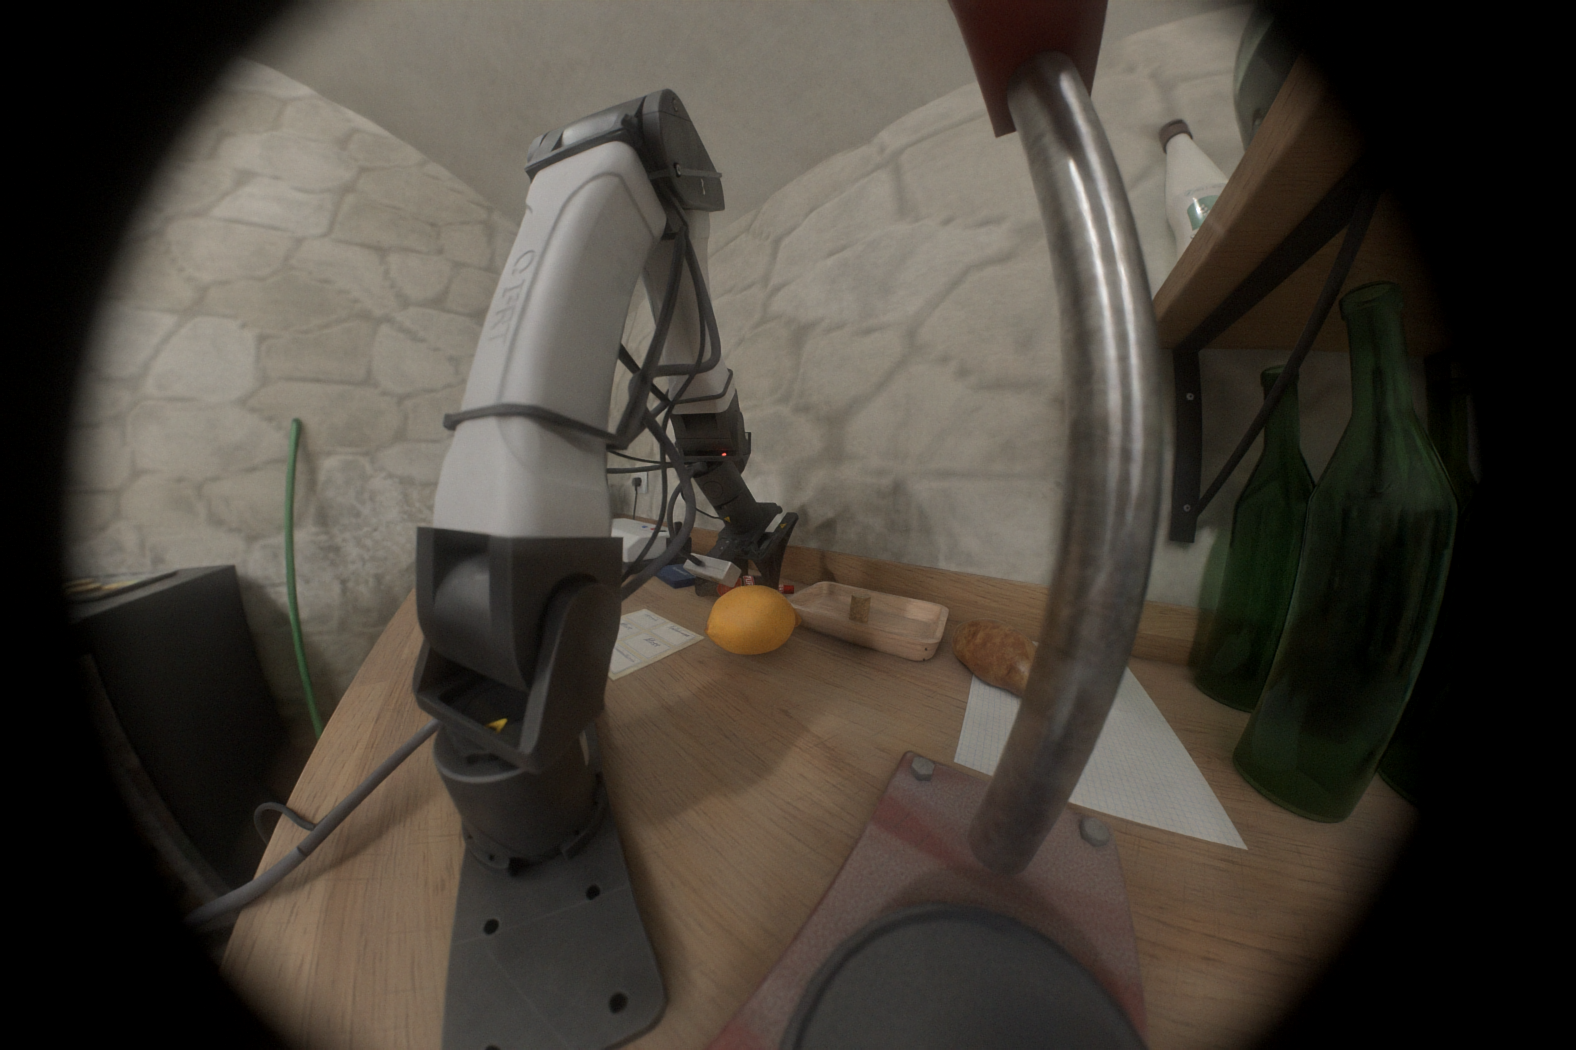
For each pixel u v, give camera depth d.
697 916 0.074
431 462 0.742
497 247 0.749
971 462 0.380
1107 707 0.061
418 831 0.071
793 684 0.246
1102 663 0.061
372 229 0.427
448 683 0.089
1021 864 0.070
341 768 0.076
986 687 0.225
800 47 0.276
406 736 0.116
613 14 0.226
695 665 0.268
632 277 0.128
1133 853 0.066
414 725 0.126
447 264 0.640
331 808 0.057
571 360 0.101
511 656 0.074
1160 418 0.052
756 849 0.105
